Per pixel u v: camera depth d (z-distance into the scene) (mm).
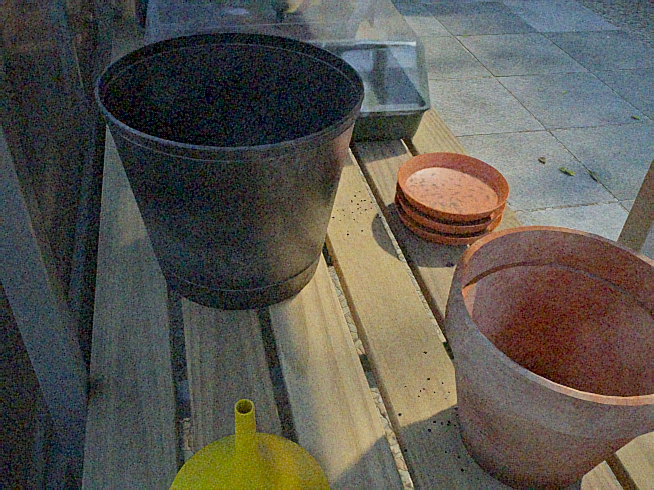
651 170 543
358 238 721
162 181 510
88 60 1498
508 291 513
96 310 612
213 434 513
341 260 689
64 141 1382
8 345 902
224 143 703
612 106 1657
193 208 521
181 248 567
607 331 501
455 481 492
